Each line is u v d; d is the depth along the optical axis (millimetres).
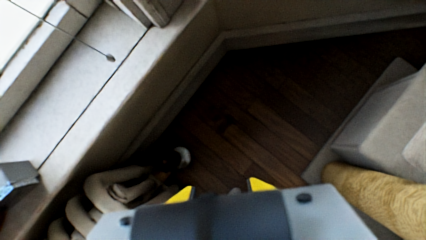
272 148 1321
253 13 1038
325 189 158
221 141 1342
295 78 1325
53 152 724
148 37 714
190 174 1348
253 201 124
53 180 720
